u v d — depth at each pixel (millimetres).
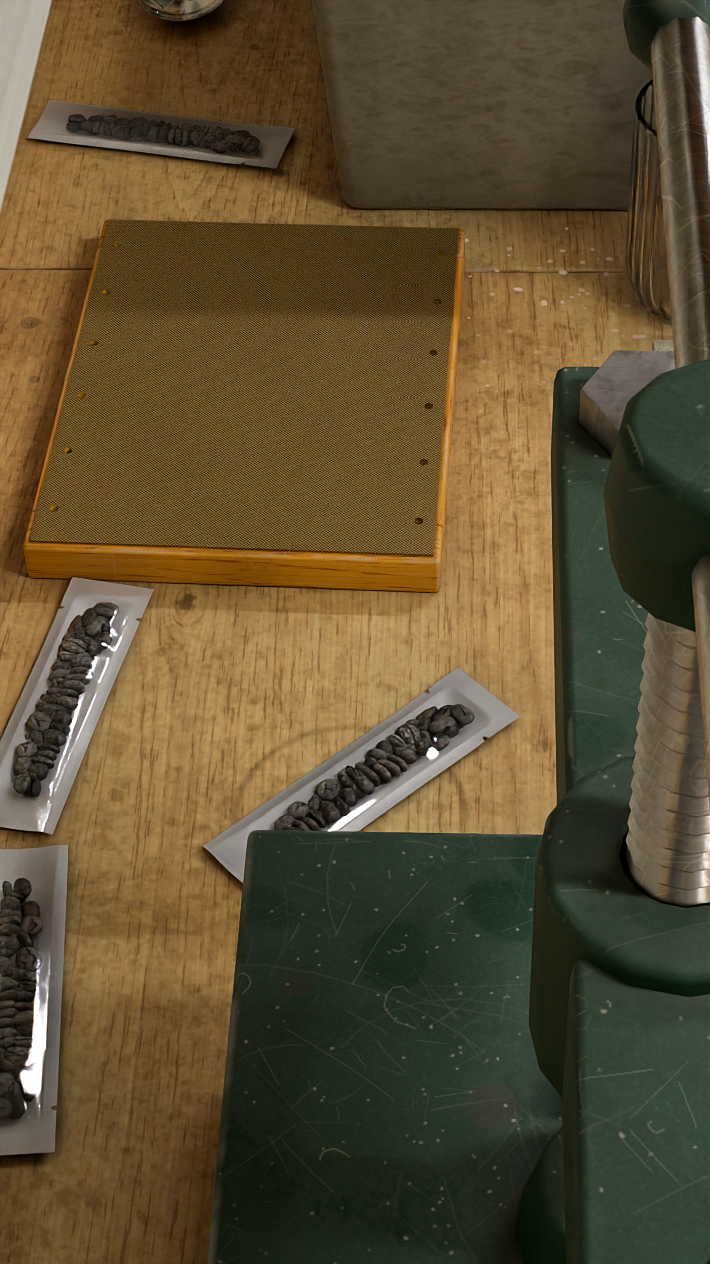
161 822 878
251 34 1245
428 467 980
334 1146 628
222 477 979
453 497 996
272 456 987
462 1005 657
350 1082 641
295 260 1078
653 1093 463
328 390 1015
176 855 867
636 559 412
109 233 1096
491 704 910
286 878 690
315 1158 625
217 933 842
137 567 958
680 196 468
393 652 935
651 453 401
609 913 484
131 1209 767
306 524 958
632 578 417
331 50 1061
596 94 1074
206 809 882
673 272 457
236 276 1071
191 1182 773
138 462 986
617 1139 457
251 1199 617
